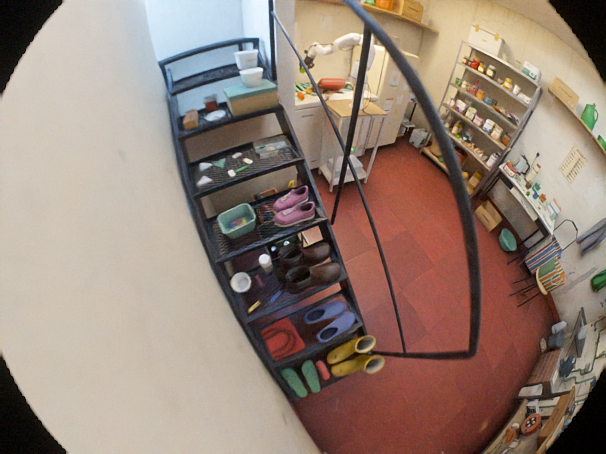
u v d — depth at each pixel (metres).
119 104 0.319
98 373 0.099
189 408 0.224
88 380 0.077
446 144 0.298
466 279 1.504
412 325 1.313
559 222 0.991
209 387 0.341
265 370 0.909
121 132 0.338
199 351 0.406
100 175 0.243
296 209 0.898
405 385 1.043
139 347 0.210
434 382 1.019
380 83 1.668
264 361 1.003
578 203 0.661
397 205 1.993
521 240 1.630
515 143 1.353
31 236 0.066
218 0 0.820
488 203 1.902
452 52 1.478
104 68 0.207
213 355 0.468
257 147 0.979
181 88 0.784
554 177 0.953
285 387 0.932
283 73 1.002
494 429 0.514
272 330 0.969
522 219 1.564
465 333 1.216
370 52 0.983
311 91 1.600
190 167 0.929
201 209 0.928
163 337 0.294
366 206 0.669
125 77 0.333
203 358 0.404
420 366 1.116
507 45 0.717
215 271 0.942
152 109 0.592
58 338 0.066
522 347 0.972
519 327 1.115
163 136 0.708
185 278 0.546
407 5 1.062
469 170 2.198
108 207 0.260
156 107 0.646
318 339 0.923
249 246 0.888
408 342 1.238
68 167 0.148
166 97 0.833
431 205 2.014
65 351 0.067
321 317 1.000
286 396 0.973
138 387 0.152
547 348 0.810
